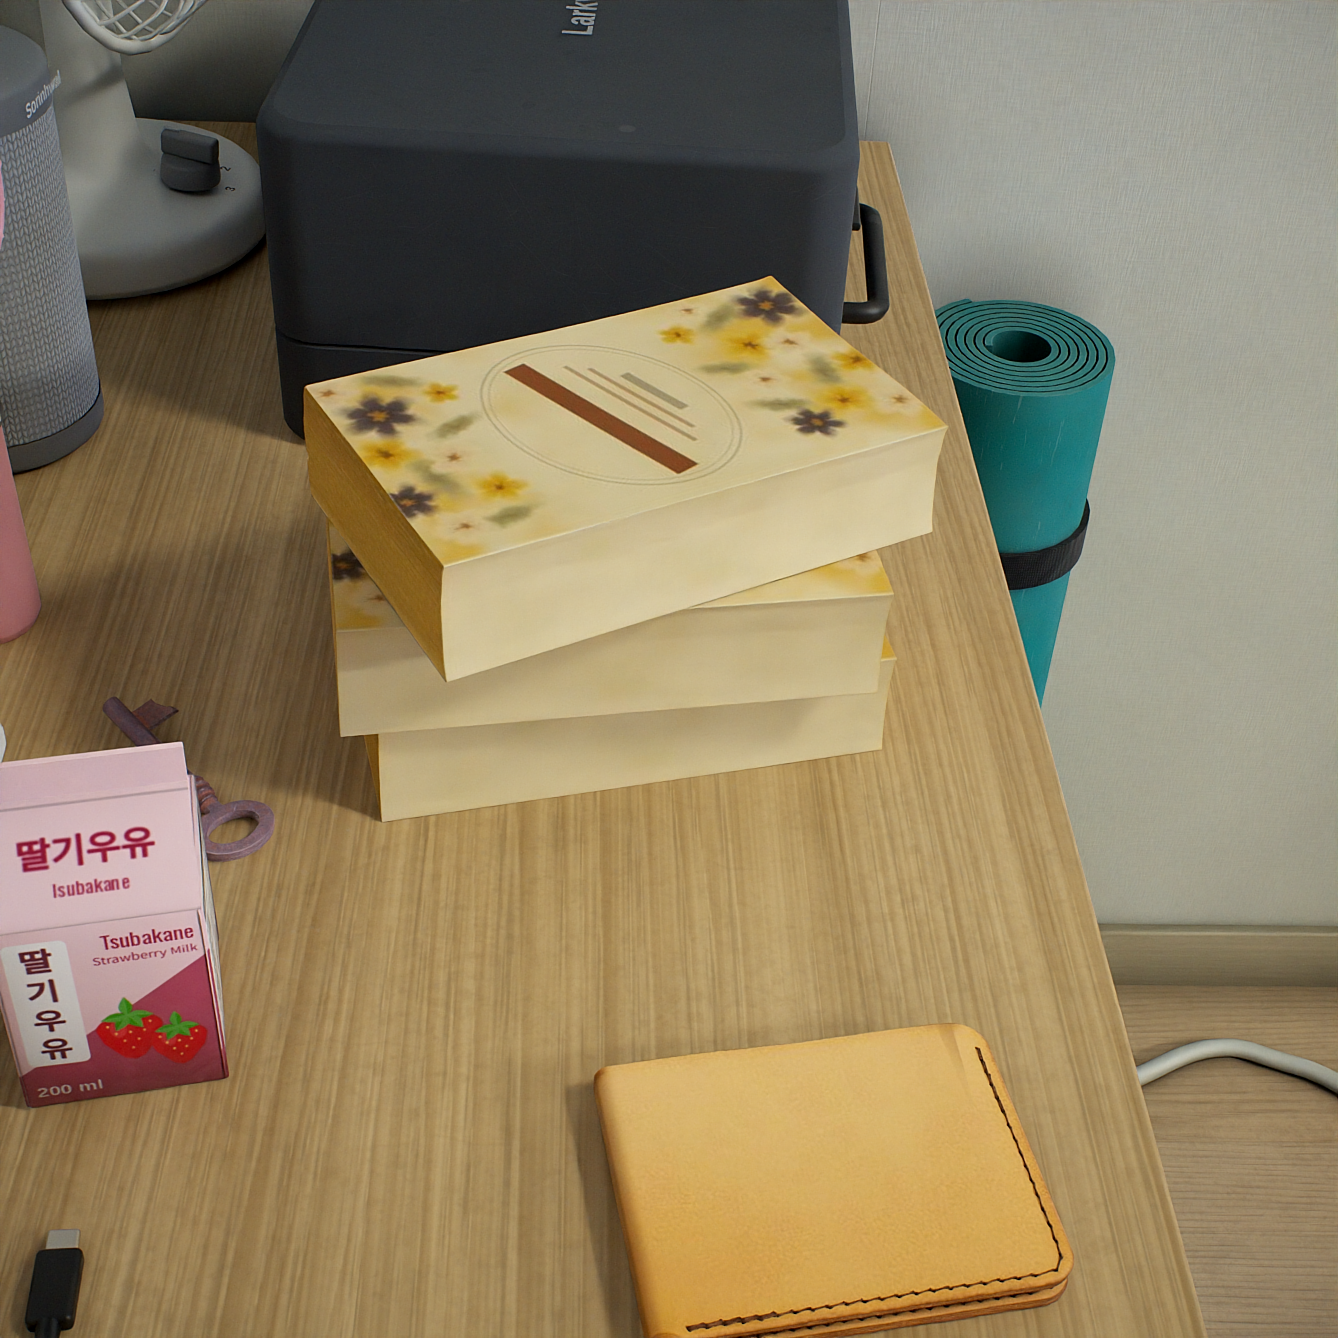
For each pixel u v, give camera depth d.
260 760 0.661
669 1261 0.501
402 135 0.721
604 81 0.765
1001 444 1.062
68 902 0.506
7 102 0.697
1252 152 1.097
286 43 1.042
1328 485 1.244
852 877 0.630
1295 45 1.058
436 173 0.727
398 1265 0.512
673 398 0.623
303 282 0.759
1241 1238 1.355
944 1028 0.566
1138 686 1.348
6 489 0.672
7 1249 0.510
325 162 0.726
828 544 0.621
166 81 1.054
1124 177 1.104
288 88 0.747
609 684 0.619
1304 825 1.438
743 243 0.740
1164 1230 0.530
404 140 0.721
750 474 0.590
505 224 0.739
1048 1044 0.579
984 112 1.077
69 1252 0.503
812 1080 0.549
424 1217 0.523
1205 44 1.056
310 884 0.617
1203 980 1.532
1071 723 1.368
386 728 0.612
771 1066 0.552
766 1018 0.582
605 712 0.624
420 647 0.598
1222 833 1.441
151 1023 0.532
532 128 0.728
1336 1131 1.431
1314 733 1.380
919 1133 0.536
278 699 0.685
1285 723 1.373
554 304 0.760
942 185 1.105
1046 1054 0.576
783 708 0.659
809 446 0.604
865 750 0.677
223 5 1.028
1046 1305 0.511
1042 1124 0.556
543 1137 0.545
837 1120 0.538
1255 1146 1.417
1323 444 1.224
